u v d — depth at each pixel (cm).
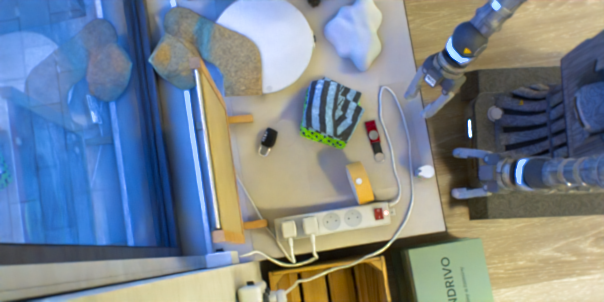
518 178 153.4
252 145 179.7
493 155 157.7
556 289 226.7
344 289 205.9
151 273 111.2
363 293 205.8
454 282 193.5
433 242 216.7
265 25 178.4
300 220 174.0
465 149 165.4
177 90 181.2
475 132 212.6
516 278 227.0
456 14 236.7
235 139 179.8
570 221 229.1
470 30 144.1
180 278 72.1
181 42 179.1
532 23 236.4
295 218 174.0
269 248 176.8
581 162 137.3
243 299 118.7
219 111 161.3
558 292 226.6
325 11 183.6
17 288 59.8
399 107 180.3
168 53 178.8
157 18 183.3
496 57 235.1
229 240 137.5
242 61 176.7
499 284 226.8
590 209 216.3
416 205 178.0
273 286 187.1
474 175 214.5
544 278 227.1
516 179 153.6
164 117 180.4
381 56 182.3
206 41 178.3
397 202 178.1
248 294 118.8
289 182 178.6
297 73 177.1
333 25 180.3
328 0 183.9
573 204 216.4
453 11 236.8
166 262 124.3
